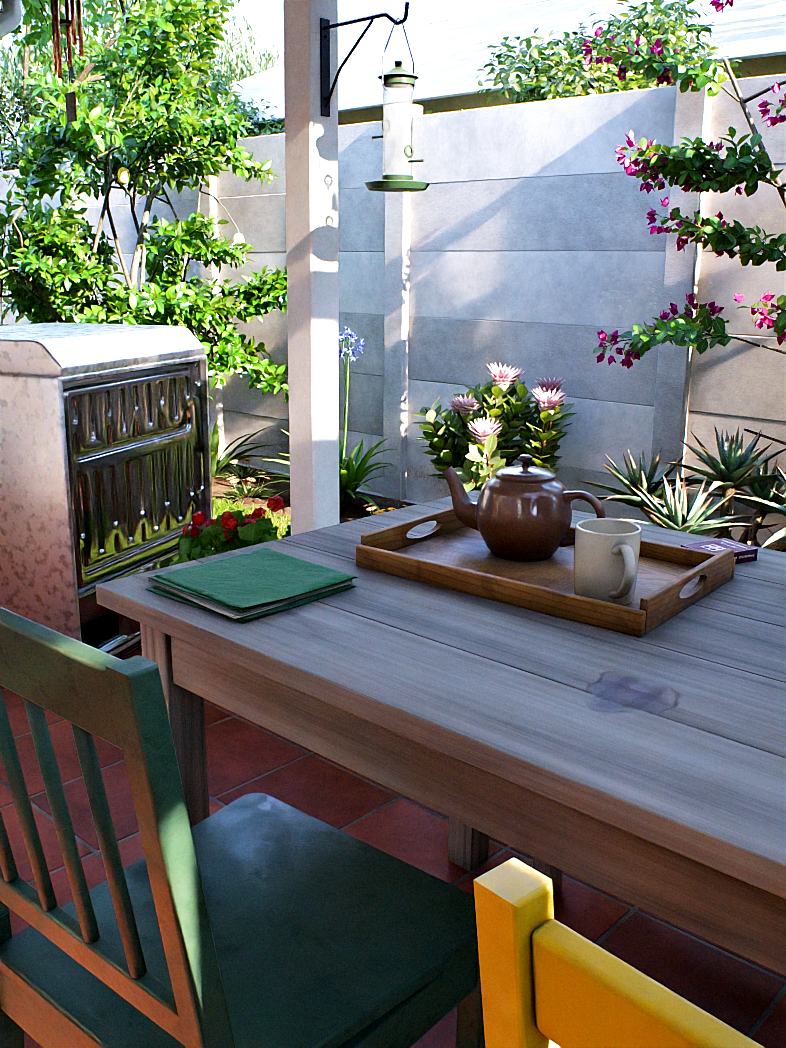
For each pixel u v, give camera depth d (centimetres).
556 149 412.9
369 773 107.7
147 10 441.7
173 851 71.5
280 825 130.0
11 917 179.8
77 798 221.2
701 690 100.4
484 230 445.7
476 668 105.6
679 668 105.9
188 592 124.8
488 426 391.2
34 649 74.8
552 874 186.4
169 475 312.7
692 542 155.0
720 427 386.3
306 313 246.2
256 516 286.1
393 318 487.1
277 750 244.8
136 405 293.5
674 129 372.0
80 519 274.7
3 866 96.6
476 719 93.7
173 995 82.3
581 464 433.4
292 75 234.6
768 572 139.9
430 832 209.6
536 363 439.7
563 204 415.7
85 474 273.5
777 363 366.1
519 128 423.3
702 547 145.3
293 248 245.1
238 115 475.9
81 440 270.4
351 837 127.4
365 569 139.7
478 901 44.3
